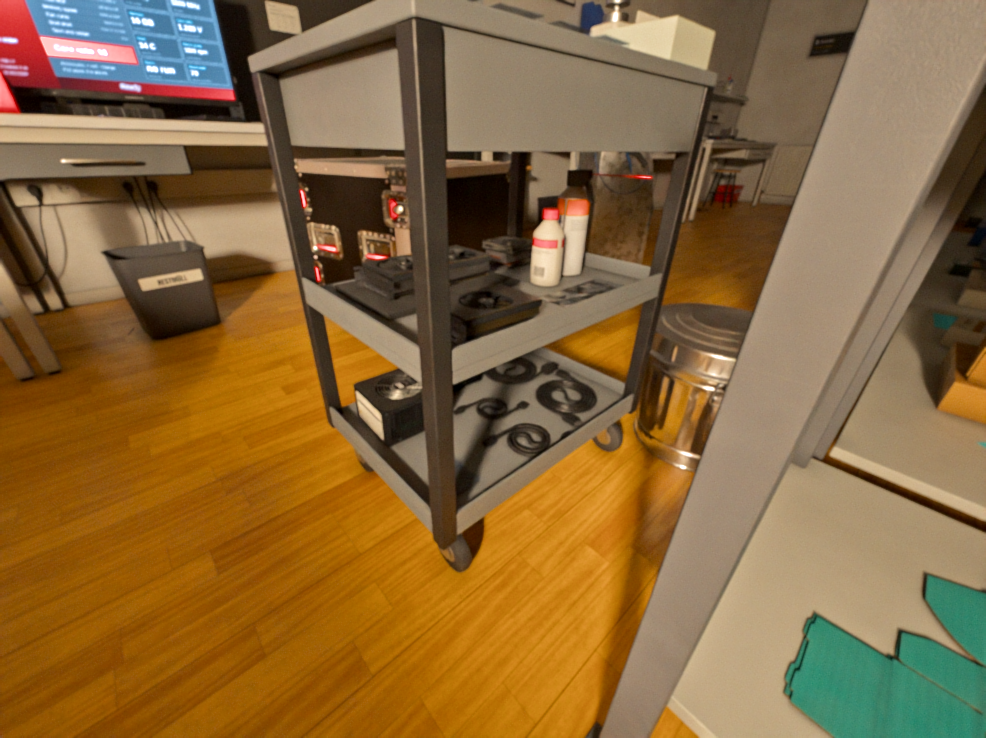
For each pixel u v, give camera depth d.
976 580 0.526
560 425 0.885
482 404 0.952
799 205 0.178
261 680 0.586
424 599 0.694
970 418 0.841
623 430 1.115
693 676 0.426
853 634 0.465
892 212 0.158
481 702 0.567
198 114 1.907
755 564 0.542
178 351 1.487
